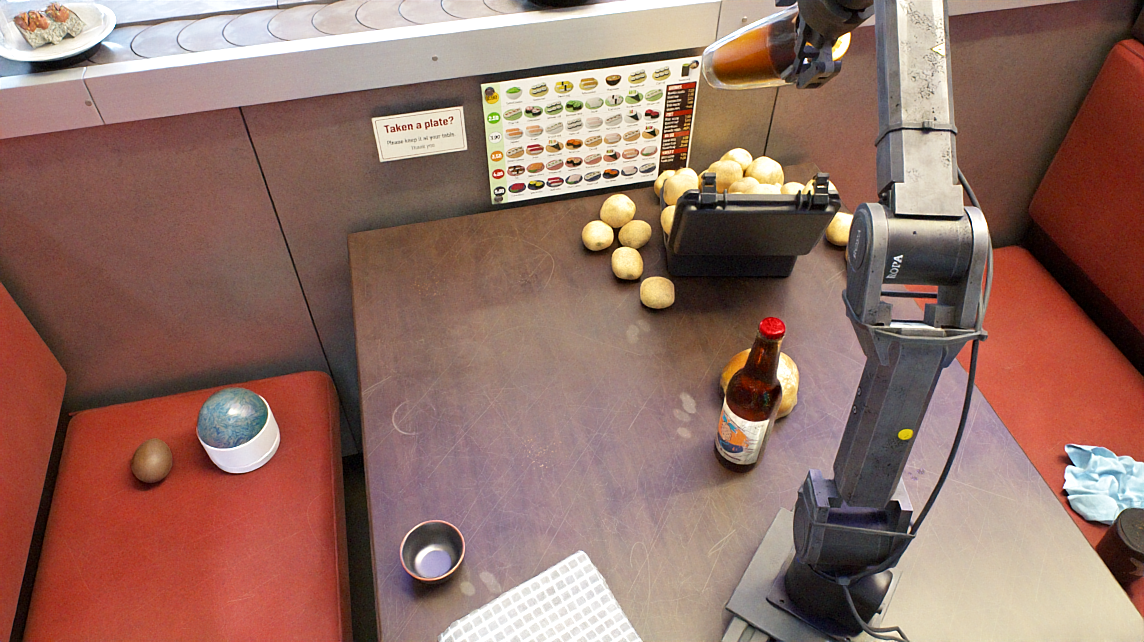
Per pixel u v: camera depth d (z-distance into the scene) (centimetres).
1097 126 139.6
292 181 120.8
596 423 103.1
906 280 59.4
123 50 106.7
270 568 119.8
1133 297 138.6
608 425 102.9
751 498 95.7
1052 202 152.9
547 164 127.6
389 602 87.4
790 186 110.6
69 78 101.4
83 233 119.0
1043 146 152.8
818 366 109.1
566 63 115.7
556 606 80.3
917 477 97.4
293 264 133.1
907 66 60.1
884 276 59.1
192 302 133.1
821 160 142.3
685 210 101.6
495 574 89.5
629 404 105.1
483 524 93.7
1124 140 134.6
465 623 78.3
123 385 143.1
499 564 90.3
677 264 118.7
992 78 137.5
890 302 117.1
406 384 107.6
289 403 140.6
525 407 104.9
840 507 70.7
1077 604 86.5
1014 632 84.6
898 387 60.5
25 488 113.2
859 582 75.8
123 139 109.8
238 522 125.1
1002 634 84.4
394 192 126.5
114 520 125.5
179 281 129.4
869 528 71.3
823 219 102.3
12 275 121.3
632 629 79.5
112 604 116.2
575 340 112.6
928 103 59.4
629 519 94.0
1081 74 141.5
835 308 116.3
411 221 131.4
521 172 127.5
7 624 103.7
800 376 108.0
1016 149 151.7
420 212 130.5
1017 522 93.2
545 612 79.7
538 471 98.4
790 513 89.1
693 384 107.2
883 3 62.2
